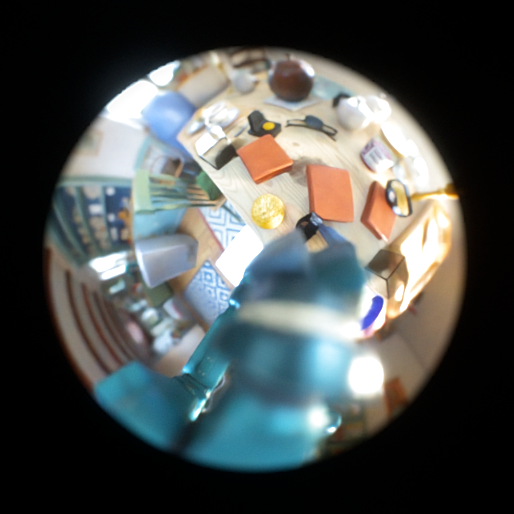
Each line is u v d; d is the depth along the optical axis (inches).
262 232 7.95
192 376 2.38
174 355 46.66
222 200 20.16
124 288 39.89
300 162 4.91
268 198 5.79
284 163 4.58
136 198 5.96
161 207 9.36
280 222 6.73
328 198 4.48
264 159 4.83
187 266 48.11
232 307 7.03
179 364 45.72
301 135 3.59
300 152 4.51
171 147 14.70
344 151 2.80
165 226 42.97
